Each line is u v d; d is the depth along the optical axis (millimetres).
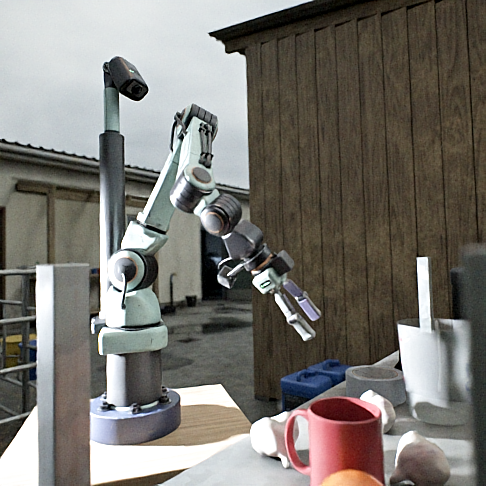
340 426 408
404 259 2331
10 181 6902
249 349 4734
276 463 524
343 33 2602
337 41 2628
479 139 2100
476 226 2100
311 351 2708
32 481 562
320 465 421
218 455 550
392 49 2397
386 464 514
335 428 410
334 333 2606
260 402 2931
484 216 2080
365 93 2500
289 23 2961
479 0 2112
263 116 3003
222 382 3449
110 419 669
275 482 479
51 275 365
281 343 2864
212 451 637
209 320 7251
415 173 2302
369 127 2480
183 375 3700
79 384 376
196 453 632
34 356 2582
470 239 2117
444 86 2211
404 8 2356
